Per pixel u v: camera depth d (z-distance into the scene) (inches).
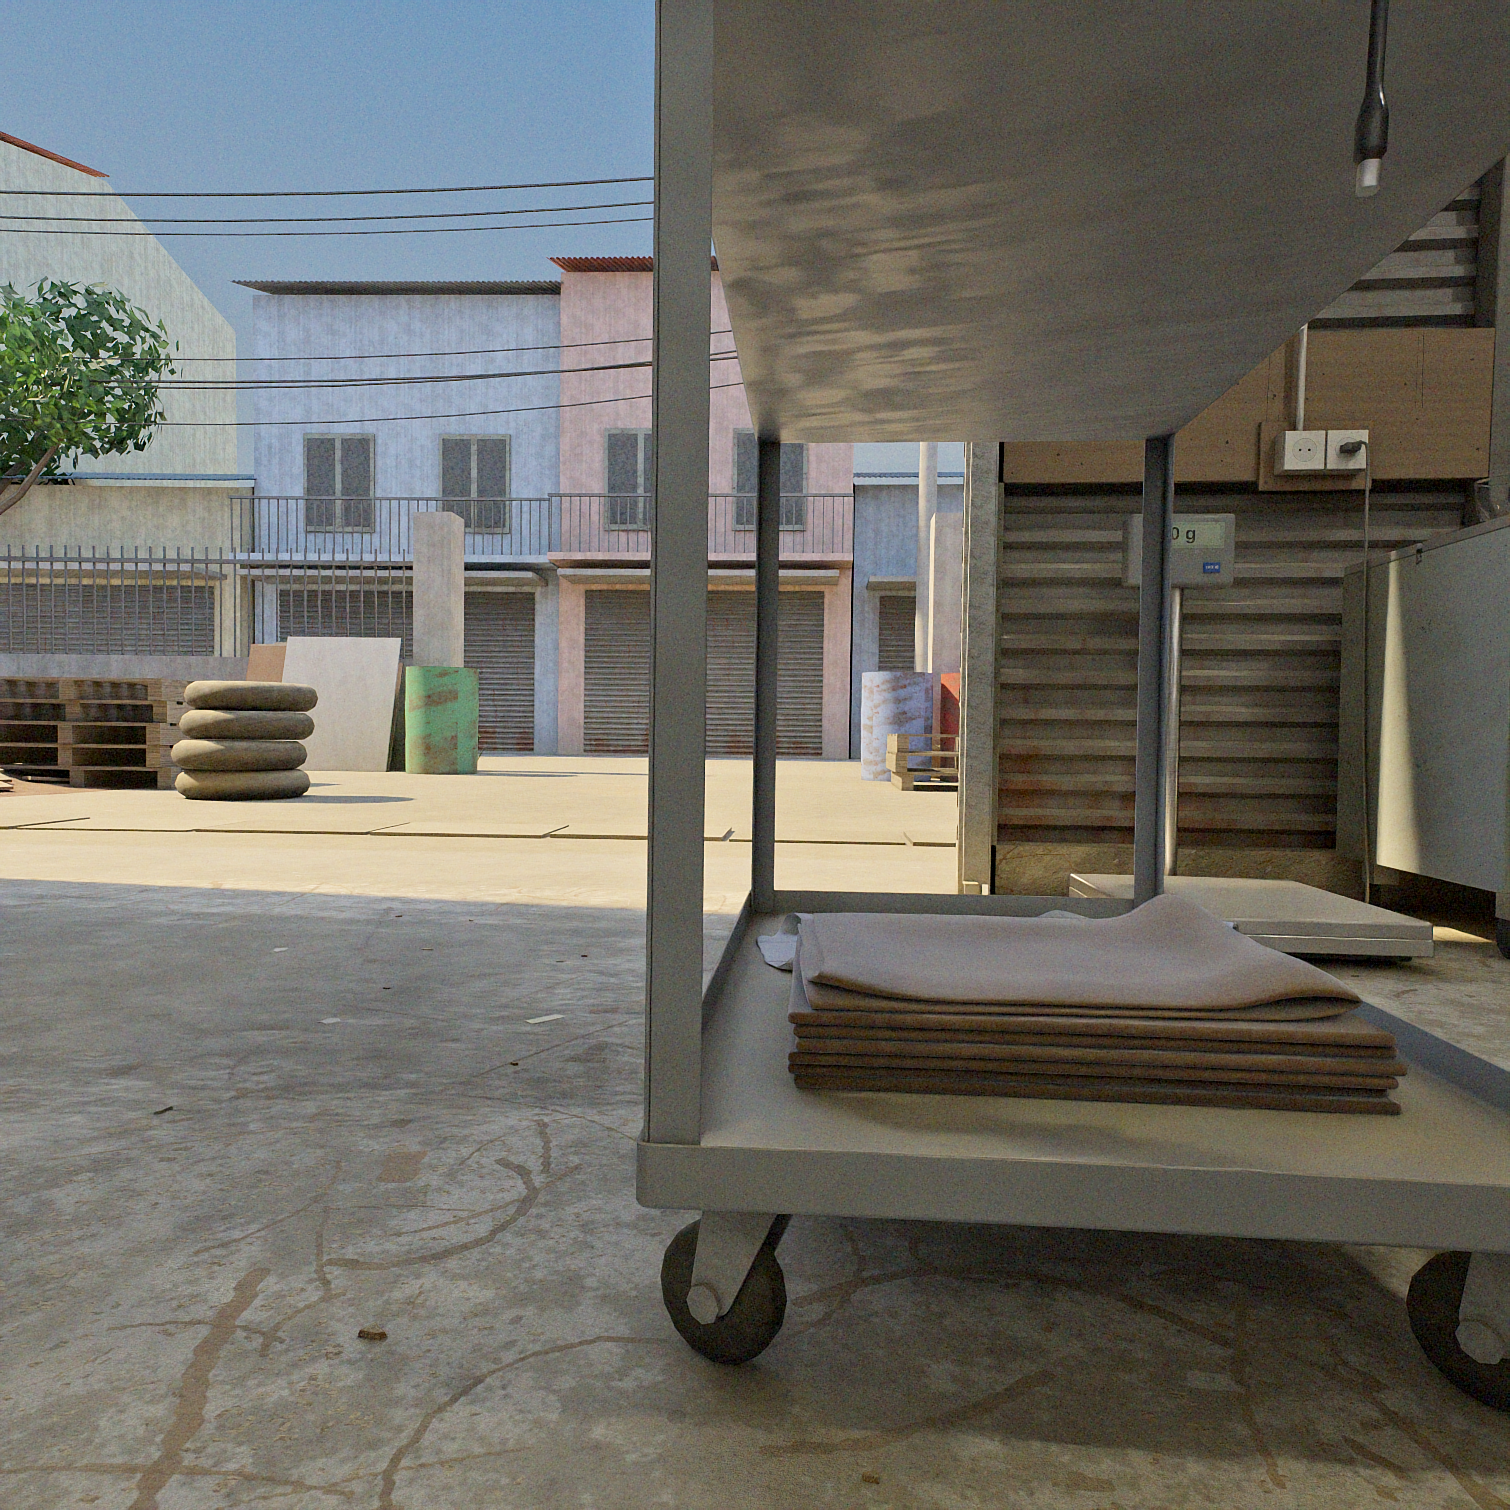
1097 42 23.97
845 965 30.31
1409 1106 28.33
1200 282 36.20
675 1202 21.55
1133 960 33.51
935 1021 28.18
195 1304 26.88
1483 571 72.22
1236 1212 20.86
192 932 74.53
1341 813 90.57
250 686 207.67
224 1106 40.60
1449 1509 20.60
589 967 64.61
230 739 206.81
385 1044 48.54
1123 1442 22.09
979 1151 24.56
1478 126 27.32
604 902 89.18
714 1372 24.13
